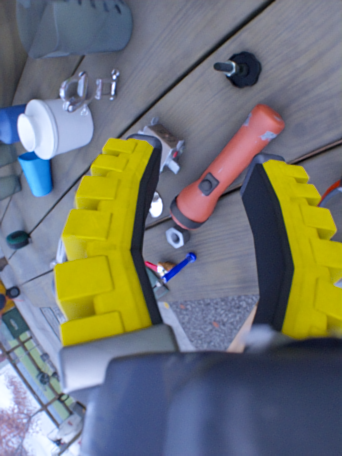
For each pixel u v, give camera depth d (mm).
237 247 355
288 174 90
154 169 89
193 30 267
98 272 57
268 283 75
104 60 367
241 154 263
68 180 571
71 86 439
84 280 55
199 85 293
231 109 282
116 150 88
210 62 272
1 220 1132
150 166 87
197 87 296
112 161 83
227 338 1780
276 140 265
